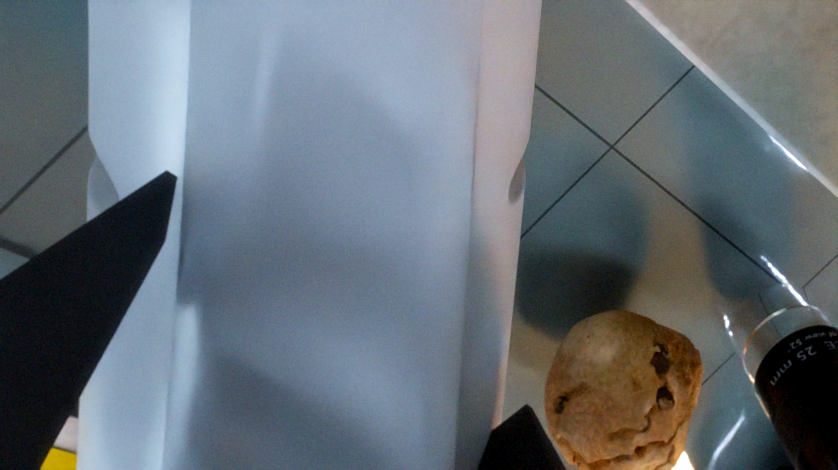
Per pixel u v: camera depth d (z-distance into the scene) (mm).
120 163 104
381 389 98
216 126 92
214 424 92
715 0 187
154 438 107
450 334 102
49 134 173
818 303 283
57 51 167
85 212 183
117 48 103
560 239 231
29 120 171
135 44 101
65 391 61
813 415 215
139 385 107
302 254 94
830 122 219
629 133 223
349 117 95
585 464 219
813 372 223
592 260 239
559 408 219
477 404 127
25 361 60
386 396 98
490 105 115
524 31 121
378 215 97
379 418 98
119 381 108
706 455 298
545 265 234
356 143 96
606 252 239
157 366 106
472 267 119
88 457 114
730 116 233
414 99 98
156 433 107
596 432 213
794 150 219
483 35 111
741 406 293
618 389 213
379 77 97
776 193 253
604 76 212
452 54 102
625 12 206
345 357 96
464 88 103
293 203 93
